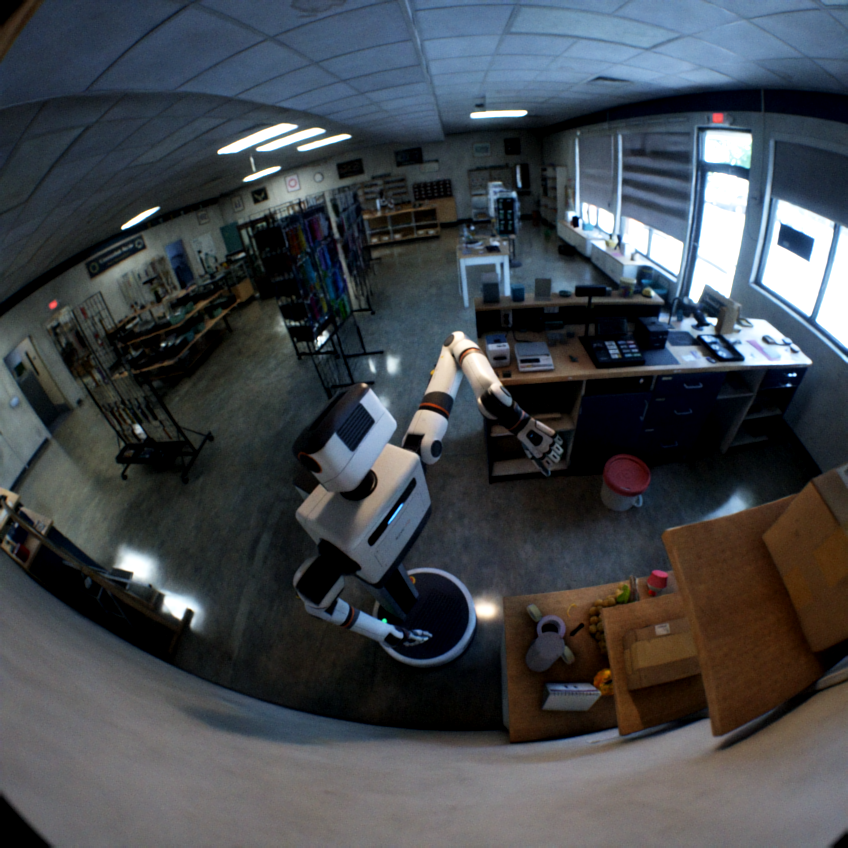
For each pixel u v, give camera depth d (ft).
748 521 1.039
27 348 11.744
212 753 0.581
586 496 7.108
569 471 7.717
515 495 7.447
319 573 2.081
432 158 29.706
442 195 31.698
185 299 14.659
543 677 2.411
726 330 6.097
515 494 7.468
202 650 4.983
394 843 0.299
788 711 0.435
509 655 2.631
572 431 6.800
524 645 2.682
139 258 21.214
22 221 3.655
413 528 2.802
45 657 0.441
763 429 6.704
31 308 11.004
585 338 6.440
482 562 6.328
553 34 4.655
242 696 3.688
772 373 5.289
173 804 0.189
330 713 4.230
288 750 1.010
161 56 1.762
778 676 0.542
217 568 6.594
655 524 6.212
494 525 6.940
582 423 6.392
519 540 6.580
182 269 34.695
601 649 2.493
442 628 4.678
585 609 2.837
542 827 0.351
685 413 5.976
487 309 6.546
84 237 11.469
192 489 8.674
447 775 0.945
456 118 18.553
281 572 6.513
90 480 9.472
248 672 4.736
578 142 19.676
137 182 8.613
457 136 28.055
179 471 9.357
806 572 0.676
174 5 0.985
